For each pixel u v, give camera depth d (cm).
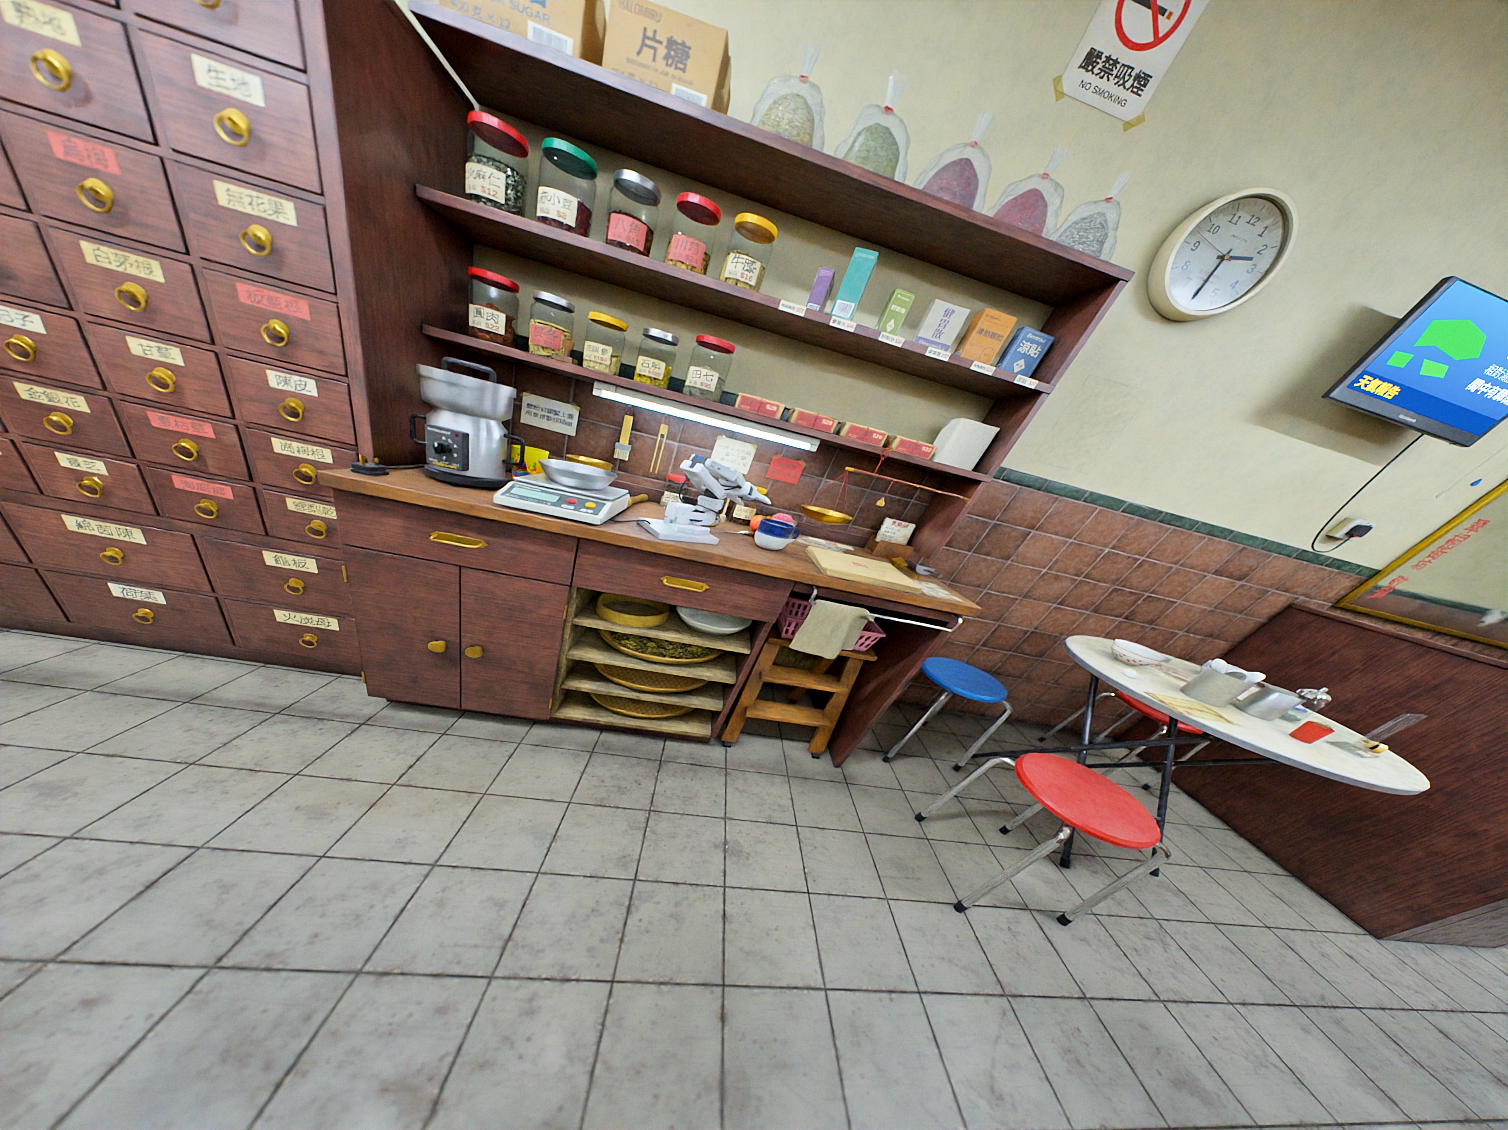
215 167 66.7
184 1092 54.5
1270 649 172.1
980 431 114.9
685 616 113.8
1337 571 162.5
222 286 74.7
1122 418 127.8
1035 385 103.3
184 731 100.9
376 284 79.5
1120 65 87.7
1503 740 120.1
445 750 113.4
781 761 140.9
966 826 132.9
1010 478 137.2
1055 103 90.6
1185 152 95.5
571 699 132.7
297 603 112.2
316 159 66.4
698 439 127.2
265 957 67.9
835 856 111.1
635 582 98.0
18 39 58.9
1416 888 125.4
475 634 105.0
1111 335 115.4
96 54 59.8
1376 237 105.3
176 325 77.7
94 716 99.1
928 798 141.0
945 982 88.5
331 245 72.3
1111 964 101.0
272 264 73.3
